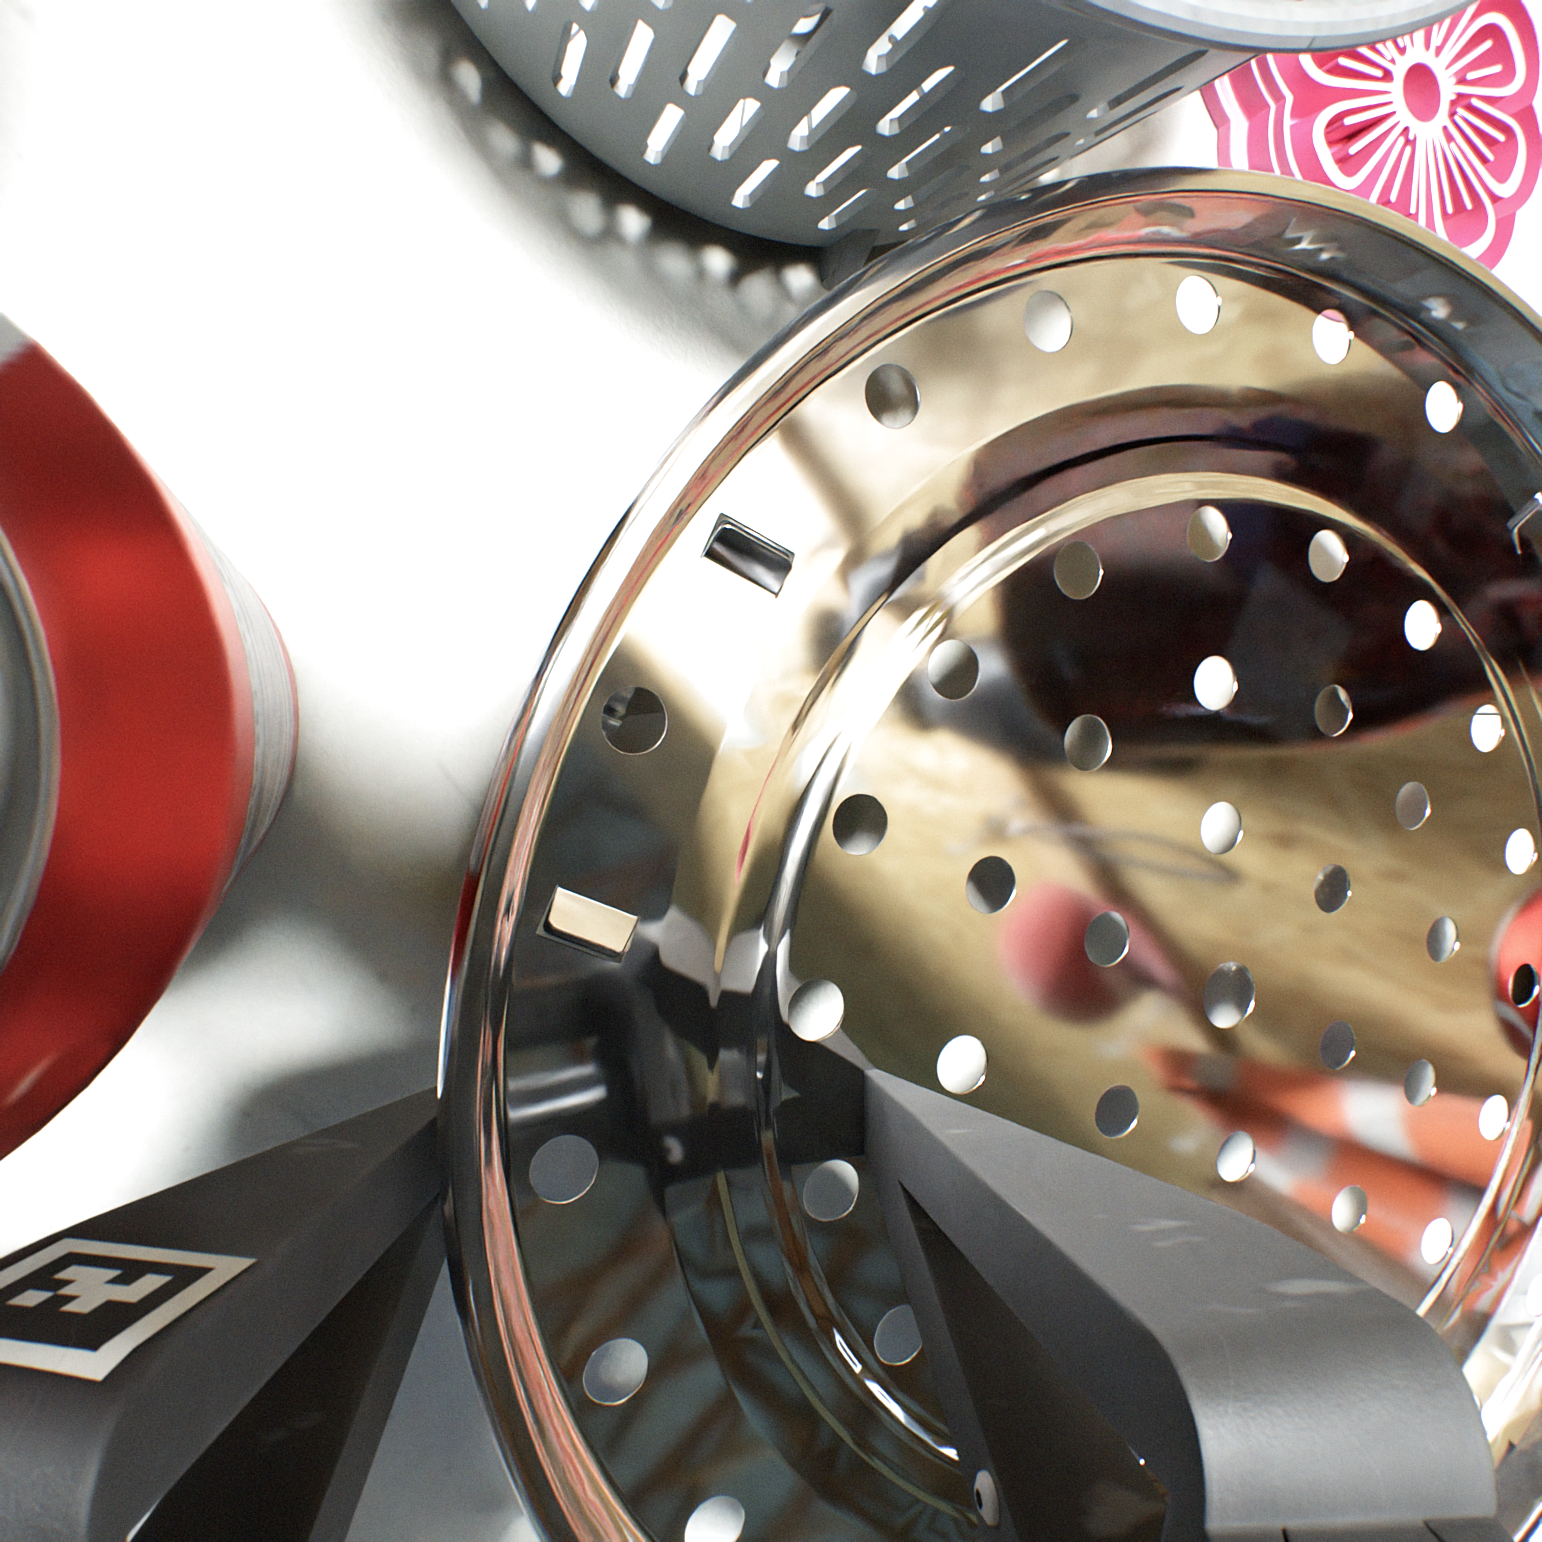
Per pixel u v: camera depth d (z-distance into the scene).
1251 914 0.162
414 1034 0.164
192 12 0.145
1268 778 0.162
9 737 0.053
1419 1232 0.182
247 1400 0.075
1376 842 0.172
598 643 0.120
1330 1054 0.243
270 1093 0.157
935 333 0.135
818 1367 0.138
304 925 0.157
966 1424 0.102
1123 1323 0.072
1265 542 0.159
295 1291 0.082
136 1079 0.150
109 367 0.144
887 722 0.136
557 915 0.119
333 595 0.156
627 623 0.122
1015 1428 0.099
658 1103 0.127
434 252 0.159
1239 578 0.158
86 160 0.141
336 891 0.159
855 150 0.182
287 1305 0.081
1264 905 0.163
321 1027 0.159
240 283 0.149
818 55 0.120
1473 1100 0.185
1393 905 0.175
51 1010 0.058
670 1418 0.130
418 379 0.159
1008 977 0.146
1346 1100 0.173
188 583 0.064
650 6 0.123
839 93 0.180
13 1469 0.058
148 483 0.064
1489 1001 0.186
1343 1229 0.248
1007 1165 0.101
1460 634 0.177
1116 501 0.148
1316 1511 0.064
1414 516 0.172
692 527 0.124
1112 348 0.146
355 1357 0.101
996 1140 0.108
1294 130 0.212
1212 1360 0.066
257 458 0.151
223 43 0.146
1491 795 0.183
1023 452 0.142
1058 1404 0.101
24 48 0.138
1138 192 0.133
